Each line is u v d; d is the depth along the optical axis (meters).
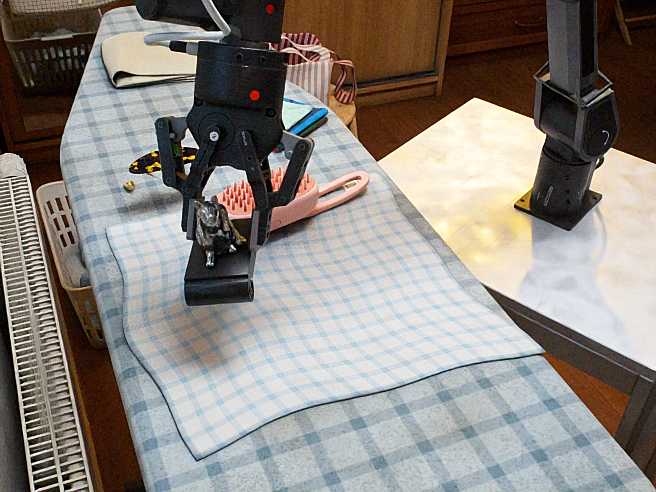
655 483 1.652
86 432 1.103
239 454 0.624
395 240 0.850
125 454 1.668
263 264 0.812
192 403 0.661
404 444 0.637
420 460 0.625
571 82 0.859
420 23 2.848
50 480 0.753
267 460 0.621
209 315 0.749
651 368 0.788
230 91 0.611
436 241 0.855
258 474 0.610
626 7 3.853
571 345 0.844
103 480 1.616
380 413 0.662
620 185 1.054
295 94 1.120
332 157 0.987
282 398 0.669
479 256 0.922
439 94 3.026
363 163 0.978
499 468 0.622
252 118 0.640
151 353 0.706
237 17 0.604
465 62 3.255
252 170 0.645
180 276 0.793
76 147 0.986
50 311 0.934
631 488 0.611
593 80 0.866
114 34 1.266
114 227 0.853
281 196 0.649
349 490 0.601
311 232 0.858
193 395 0.668
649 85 3.168
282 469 0.614
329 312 0.757
